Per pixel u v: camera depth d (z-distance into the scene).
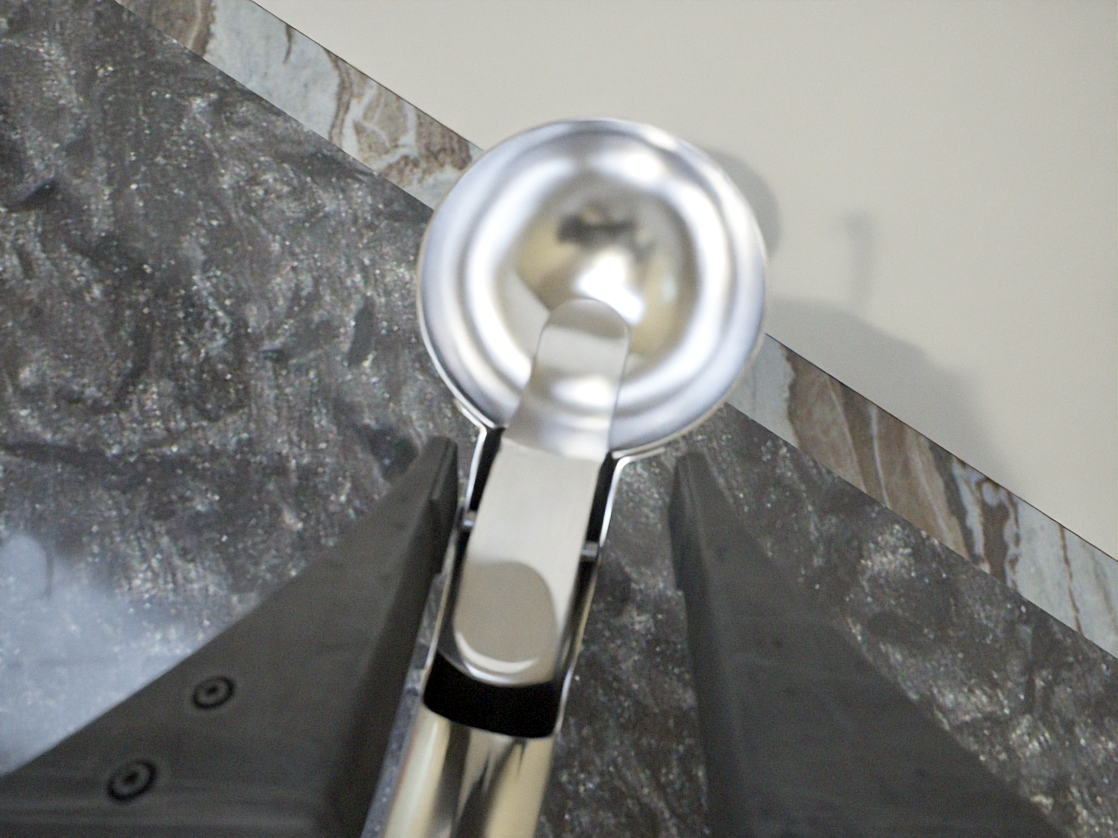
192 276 0.328
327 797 0.069
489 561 0.111
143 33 0.361
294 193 0.346
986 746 0.312
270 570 0.296
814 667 0.082
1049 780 0.311
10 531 0.288
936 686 0.317
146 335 0.318
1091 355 0.255
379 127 0.364
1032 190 0.217
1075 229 0.220
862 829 0.066
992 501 0.347
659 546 0.319
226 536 0.298
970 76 0.201
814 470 0.339
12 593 0.282
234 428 0.311
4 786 0.066
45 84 0.346
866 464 0.344
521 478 0.119
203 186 0.341
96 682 0.277
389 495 0.107
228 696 0.075
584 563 0.123
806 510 0.333
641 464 0.329
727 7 0.225
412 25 0.318
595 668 0.301
